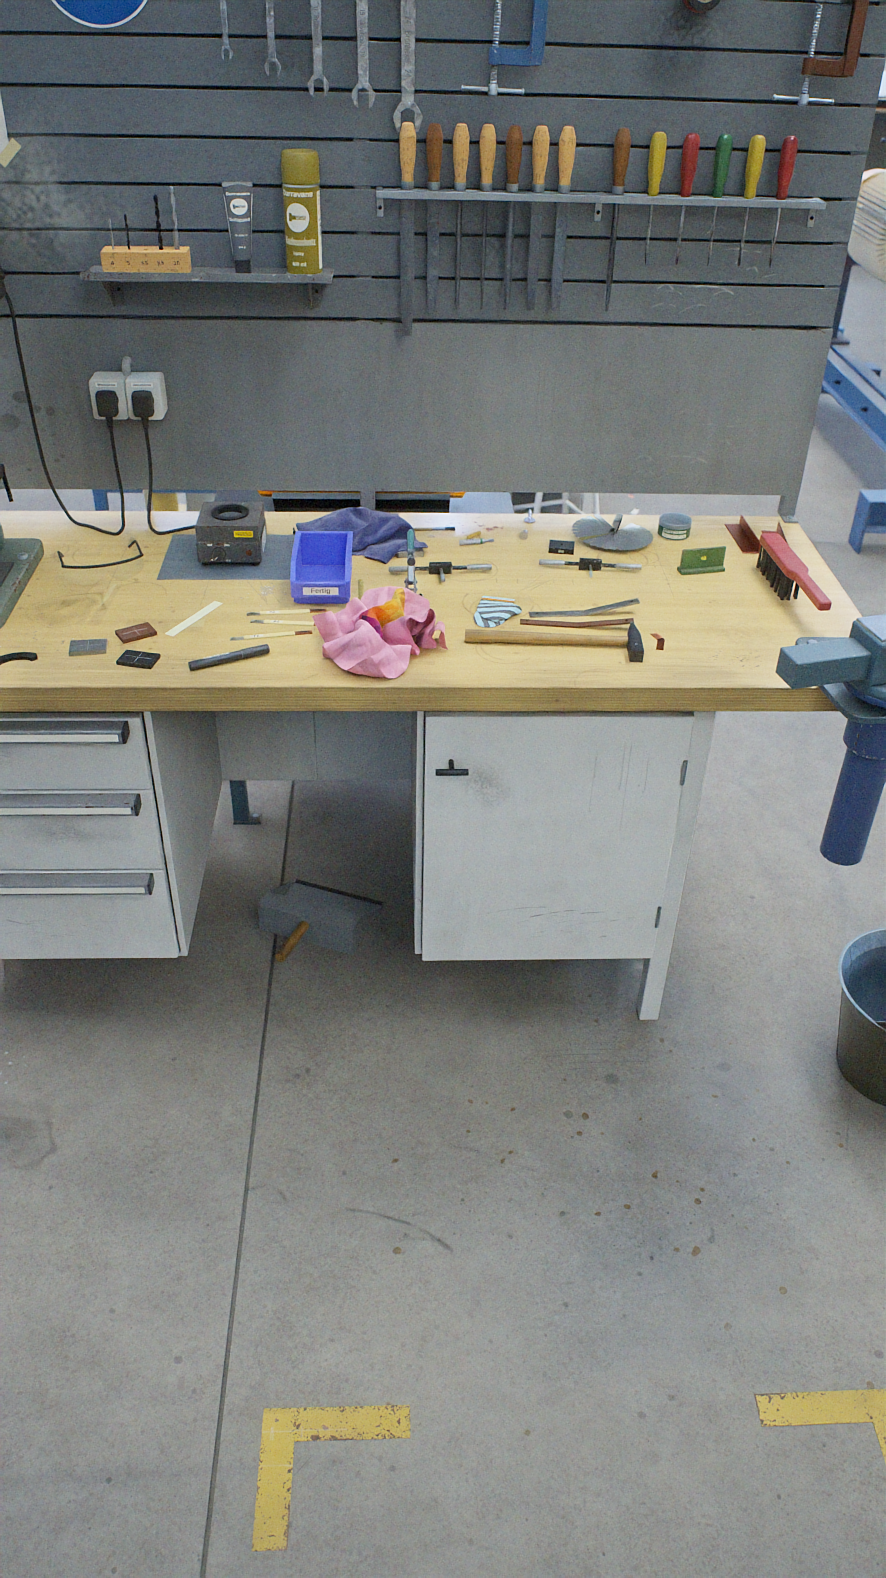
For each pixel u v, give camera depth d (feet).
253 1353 6.050
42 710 6.121
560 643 6.500
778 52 6.480
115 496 15.125
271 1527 5.374
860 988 7.801
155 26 6.216
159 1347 6.061
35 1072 7.503
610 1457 5.672
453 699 6.184
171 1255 6.489
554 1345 6.128
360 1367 6.006
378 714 8.719
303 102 6.462
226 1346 6.089
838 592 7.156
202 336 7.193
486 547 7.545
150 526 7.535
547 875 7.094
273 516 7.861
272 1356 6.040
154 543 7.472
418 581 7.123
